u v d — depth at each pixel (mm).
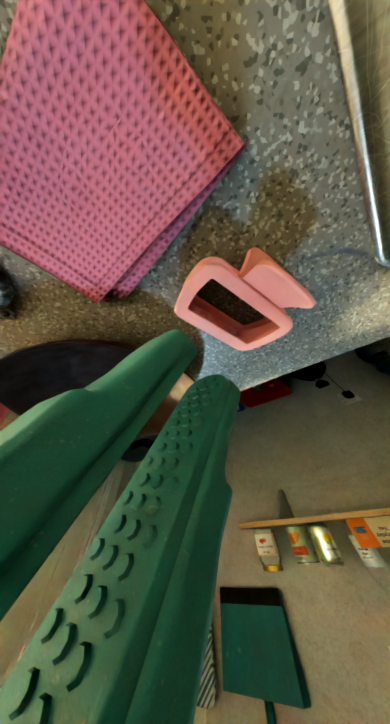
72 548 1040
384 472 772
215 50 78
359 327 184
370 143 96
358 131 94
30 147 89
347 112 91
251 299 120
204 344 191
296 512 824
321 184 109
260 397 1362
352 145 99
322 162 102
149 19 69
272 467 1005
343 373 1182
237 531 885
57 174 96
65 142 89
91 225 111
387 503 708
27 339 177
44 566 932
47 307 155
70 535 1066
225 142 87
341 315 173
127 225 112
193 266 137
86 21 69
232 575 787
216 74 82
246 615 665
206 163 94
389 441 833
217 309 158
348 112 91
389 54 79
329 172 105
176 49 73
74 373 210
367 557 592
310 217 120
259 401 1344
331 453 913
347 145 98
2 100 79
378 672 505
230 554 839
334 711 499
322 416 1060
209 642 657
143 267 130
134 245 119
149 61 75
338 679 526
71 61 74
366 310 170
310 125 93
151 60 75
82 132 87
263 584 724
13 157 91
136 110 84
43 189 100
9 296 138
